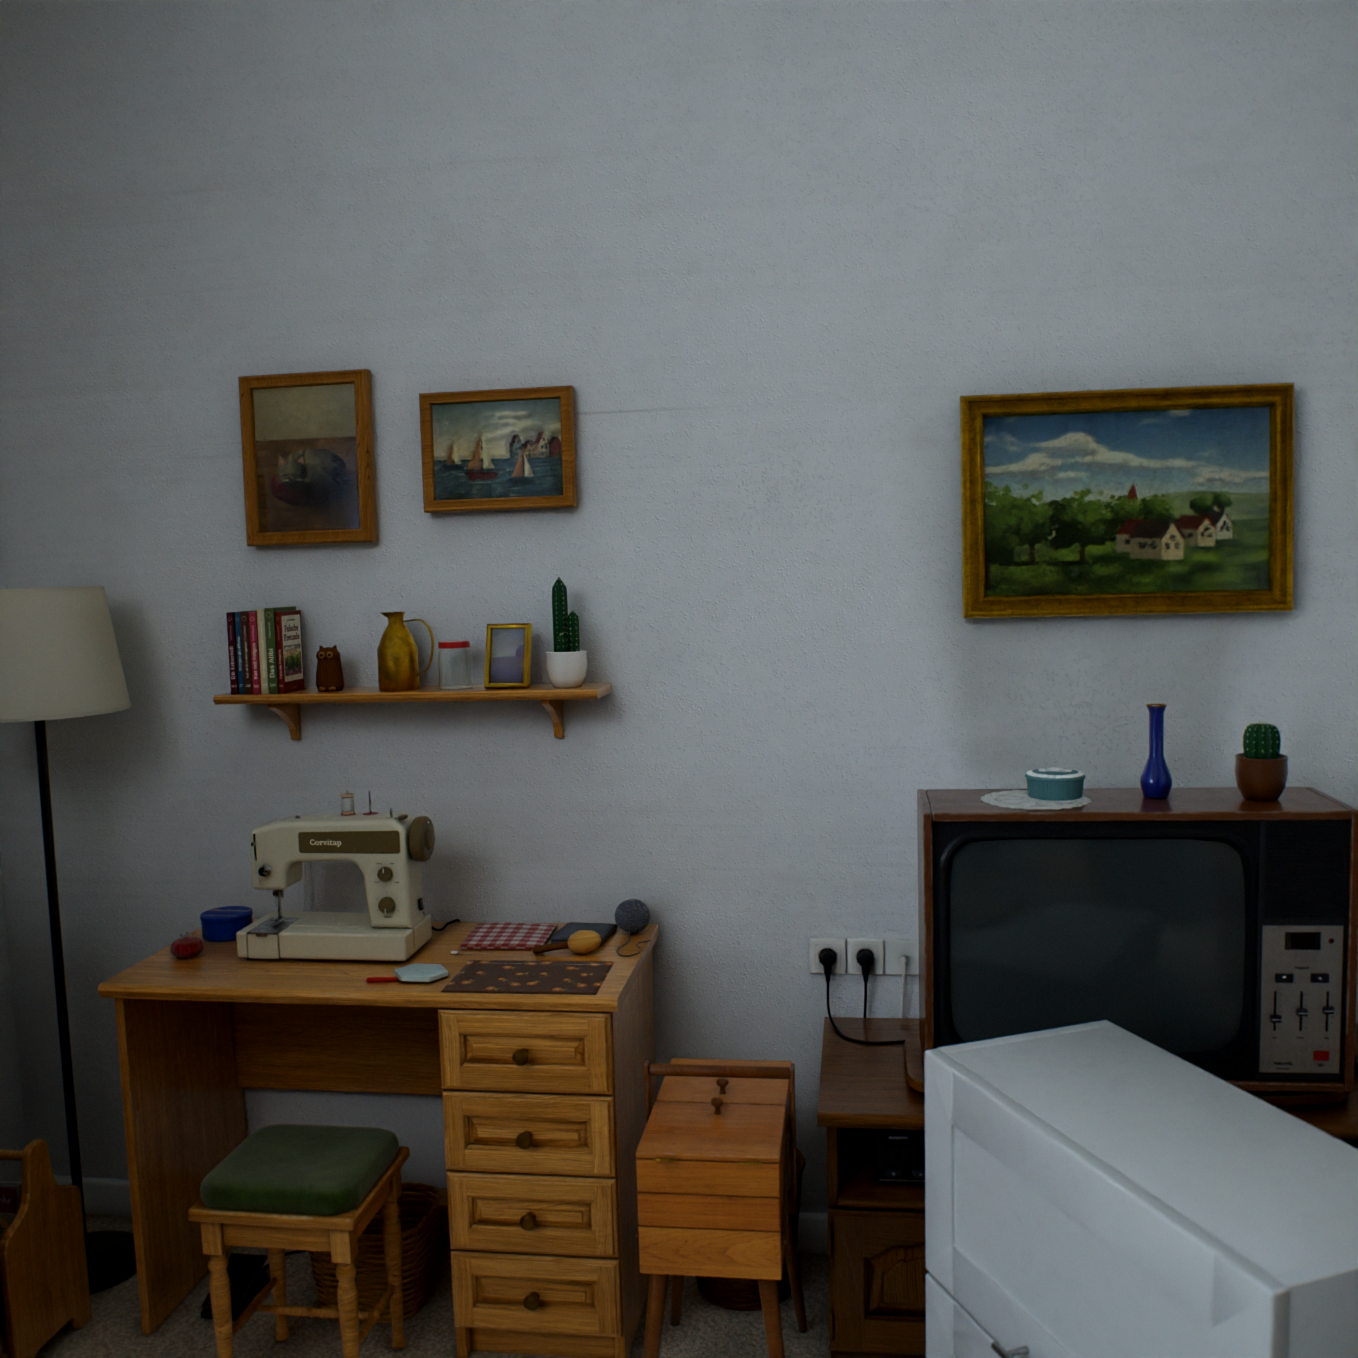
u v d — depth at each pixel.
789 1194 2.317
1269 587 2.592
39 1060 3.132
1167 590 2.624
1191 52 2.552
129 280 2.916
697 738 2.824
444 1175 3.004
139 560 2.974
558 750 2.871
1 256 2.956
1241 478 2.584
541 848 2.897
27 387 2.976
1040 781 2.348
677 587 2.800
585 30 2.720
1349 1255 1.409
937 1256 2.057
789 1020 2.852
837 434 2.722
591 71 2.726
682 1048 2.893
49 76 2.900
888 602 2.738
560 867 2.895
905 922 2.795
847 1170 2.459
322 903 2.986
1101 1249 1.644
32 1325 2.481
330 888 2.979
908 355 2.686
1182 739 2.677
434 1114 2.994
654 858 2.862
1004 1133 1.845
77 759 3.043
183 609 2.969
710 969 2.867
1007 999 2.292
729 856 2.837
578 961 2.600
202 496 2.938
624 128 2.727
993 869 2.278
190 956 2.687
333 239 2.839
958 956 2.301
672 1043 2.895
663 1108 2.312
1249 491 2.584
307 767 2.960
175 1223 2.722
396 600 2.894
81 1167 3.143
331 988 2.472
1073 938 2.260
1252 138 2.551
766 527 2.761
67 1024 2.842
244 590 2.944
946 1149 2.012
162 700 2.997
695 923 2.862
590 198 2.751
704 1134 2.200
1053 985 2.274
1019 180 2.623
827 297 2.699
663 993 2.887
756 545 2.767
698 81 2.696
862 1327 2.360
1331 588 2.607
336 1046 2.965
